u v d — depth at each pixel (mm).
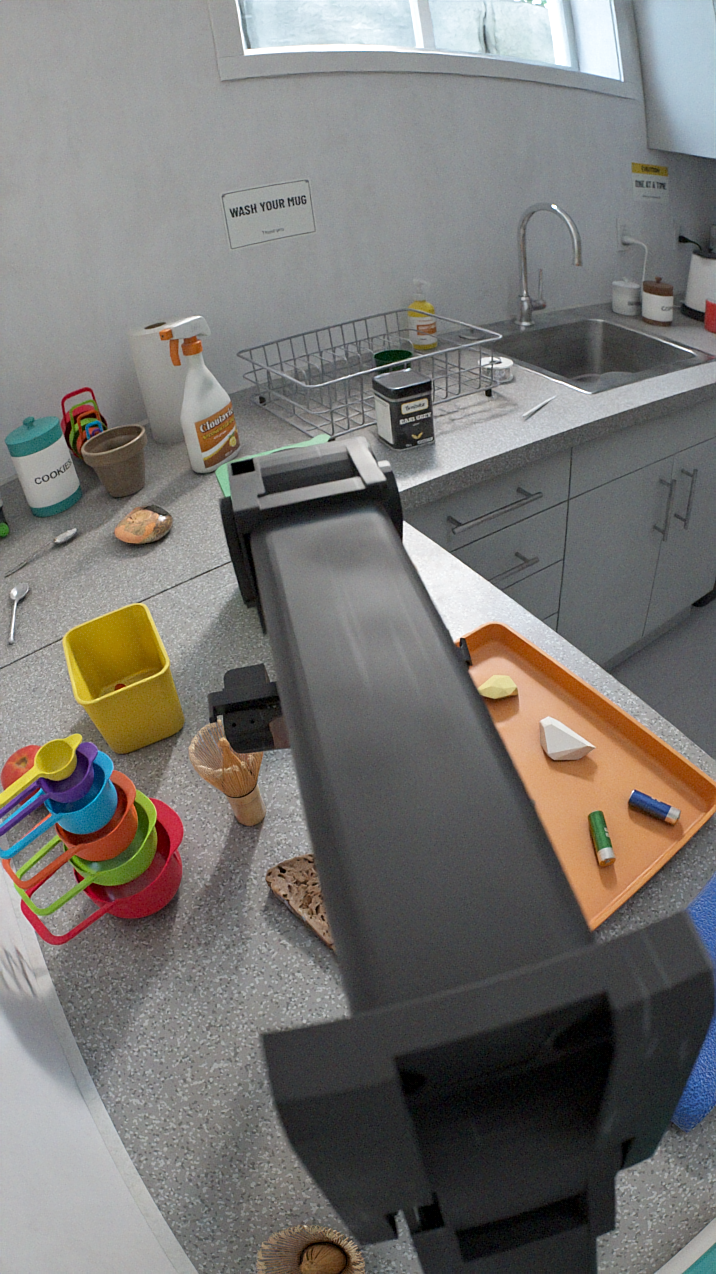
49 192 955
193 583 886
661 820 544
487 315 1636
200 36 869
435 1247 122
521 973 112
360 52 1022
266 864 568
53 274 1064
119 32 790
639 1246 278
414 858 139
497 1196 125
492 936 123
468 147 1301
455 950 122
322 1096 98
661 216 1706
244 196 1155
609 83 1301
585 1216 129
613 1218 125
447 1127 136
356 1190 109
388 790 154
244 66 949
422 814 148
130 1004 475
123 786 501
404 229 1376
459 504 1136
